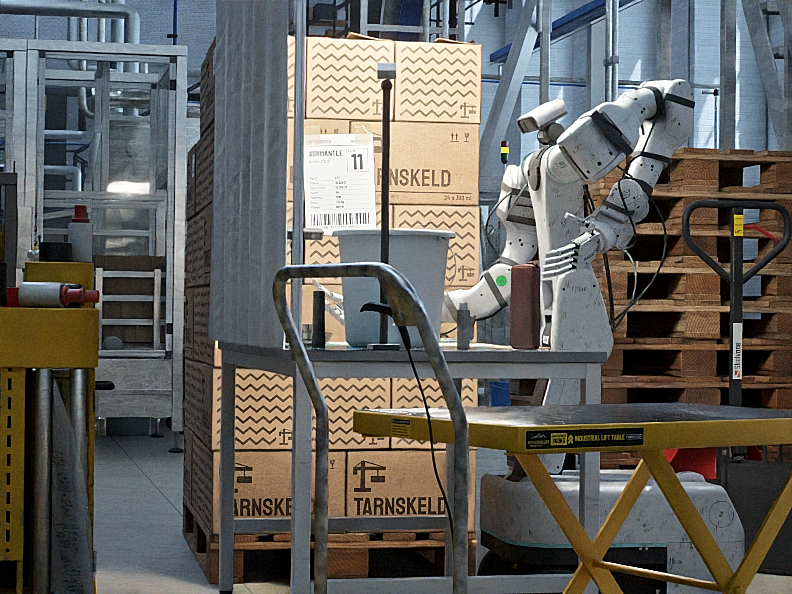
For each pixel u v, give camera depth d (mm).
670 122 4408
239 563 5193
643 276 7186
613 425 2634
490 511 4562
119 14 12469
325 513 2849
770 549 5518
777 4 7760
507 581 3901
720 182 7279
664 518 4349
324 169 5248
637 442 2659
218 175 4831
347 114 5264
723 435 2752
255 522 4954
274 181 3938
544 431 2565
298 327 3790
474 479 5325
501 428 2573
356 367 3828
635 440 2657
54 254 4415
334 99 5257
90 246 4532
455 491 2518
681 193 6659
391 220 5286
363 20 14760
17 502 4121
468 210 5329
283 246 3860
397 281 2486
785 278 6755
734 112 8378
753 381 6728
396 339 4169
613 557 4328
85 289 4334
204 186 5615
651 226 6643
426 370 3863
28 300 4191
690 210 6307
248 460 5202
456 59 5326
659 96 4393
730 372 6349
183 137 10109
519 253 4763
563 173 4408
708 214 6683
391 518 5042
